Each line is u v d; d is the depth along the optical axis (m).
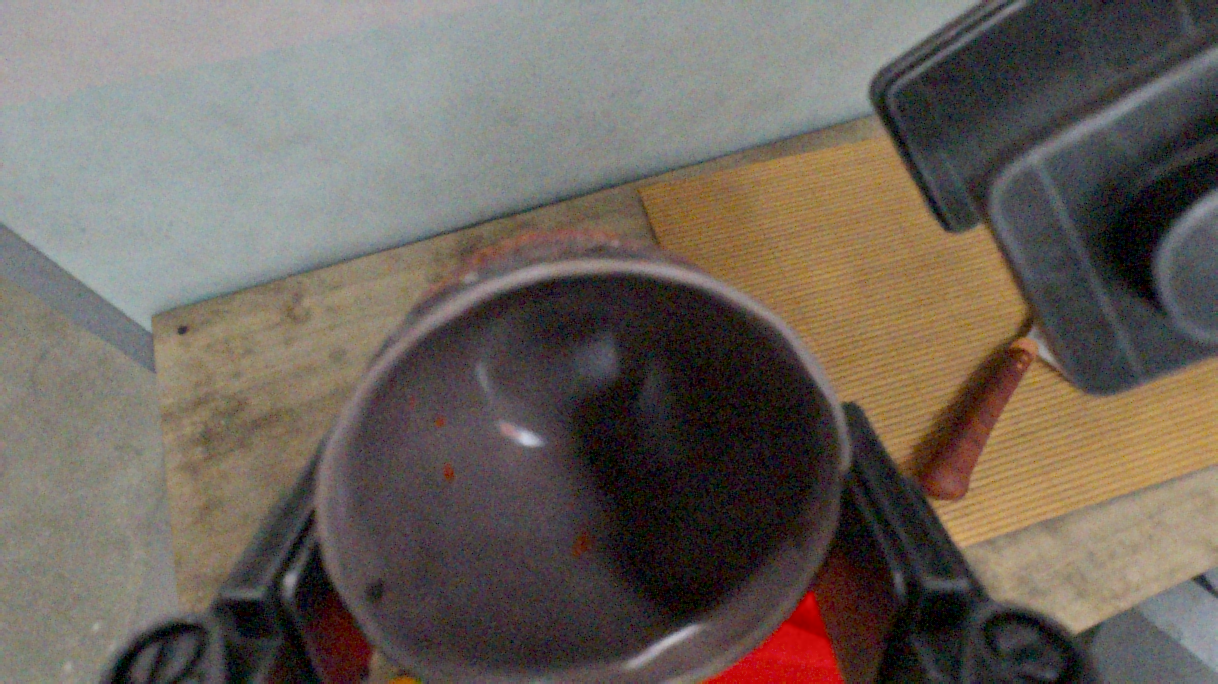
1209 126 0.055
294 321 0.416
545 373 0.143
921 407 0.402
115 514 1.083
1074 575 0.366
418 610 0.099
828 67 0.452
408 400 0.117
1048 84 0.094
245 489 0.368
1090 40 0.091
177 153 0.325
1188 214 0.053
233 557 0.352
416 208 0.425
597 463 0.146
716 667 0.102
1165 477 0.389
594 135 0.426
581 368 0.144
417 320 0.077
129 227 0.355
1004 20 0.091
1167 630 0.926
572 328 0.140
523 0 0.321
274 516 0.084
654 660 0.106
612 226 0.458
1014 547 0.372
